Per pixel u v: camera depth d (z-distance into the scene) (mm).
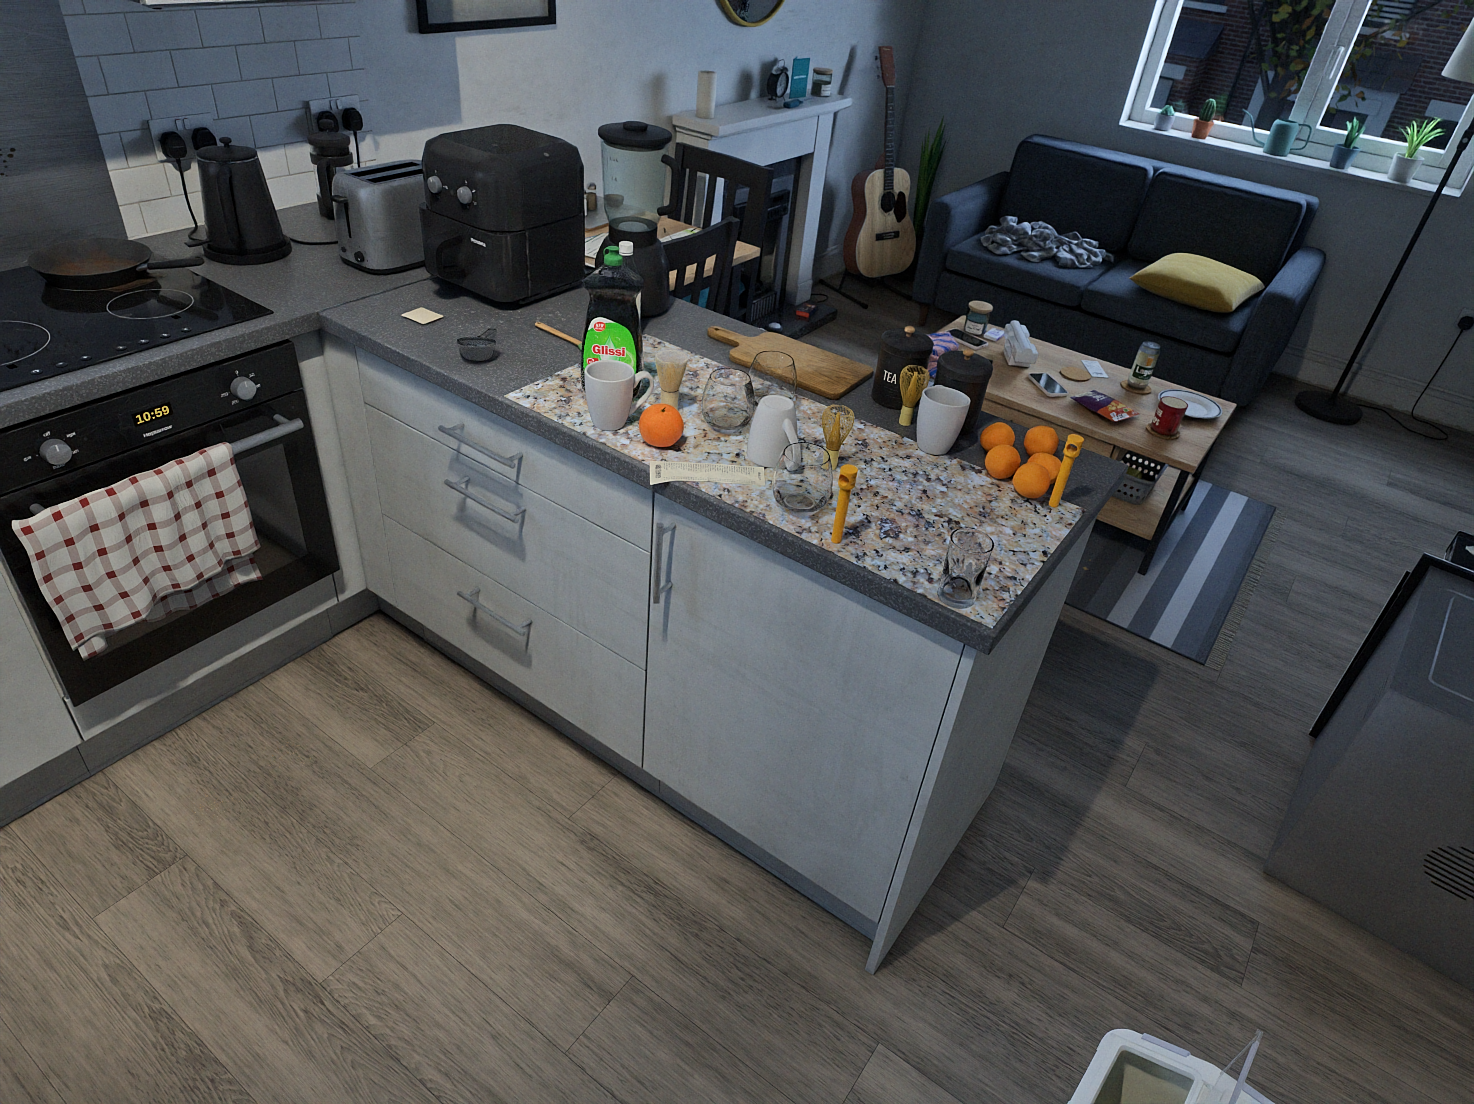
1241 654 2728
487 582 2030
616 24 3077
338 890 1873
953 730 1433
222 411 1833
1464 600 2031
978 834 2124
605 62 3105
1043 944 1916
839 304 4664
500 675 2180
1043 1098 1670
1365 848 1936
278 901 1843
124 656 1874
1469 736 1719
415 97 2591
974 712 1530
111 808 1978
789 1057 1688
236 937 1776
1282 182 4119
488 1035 1673
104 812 1969
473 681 2368
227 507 1846
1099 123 4439
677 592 1664
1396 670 1815
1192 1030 1797
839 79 4305
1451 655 1870
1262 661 2711
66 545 1626
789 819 1766
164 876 1864
